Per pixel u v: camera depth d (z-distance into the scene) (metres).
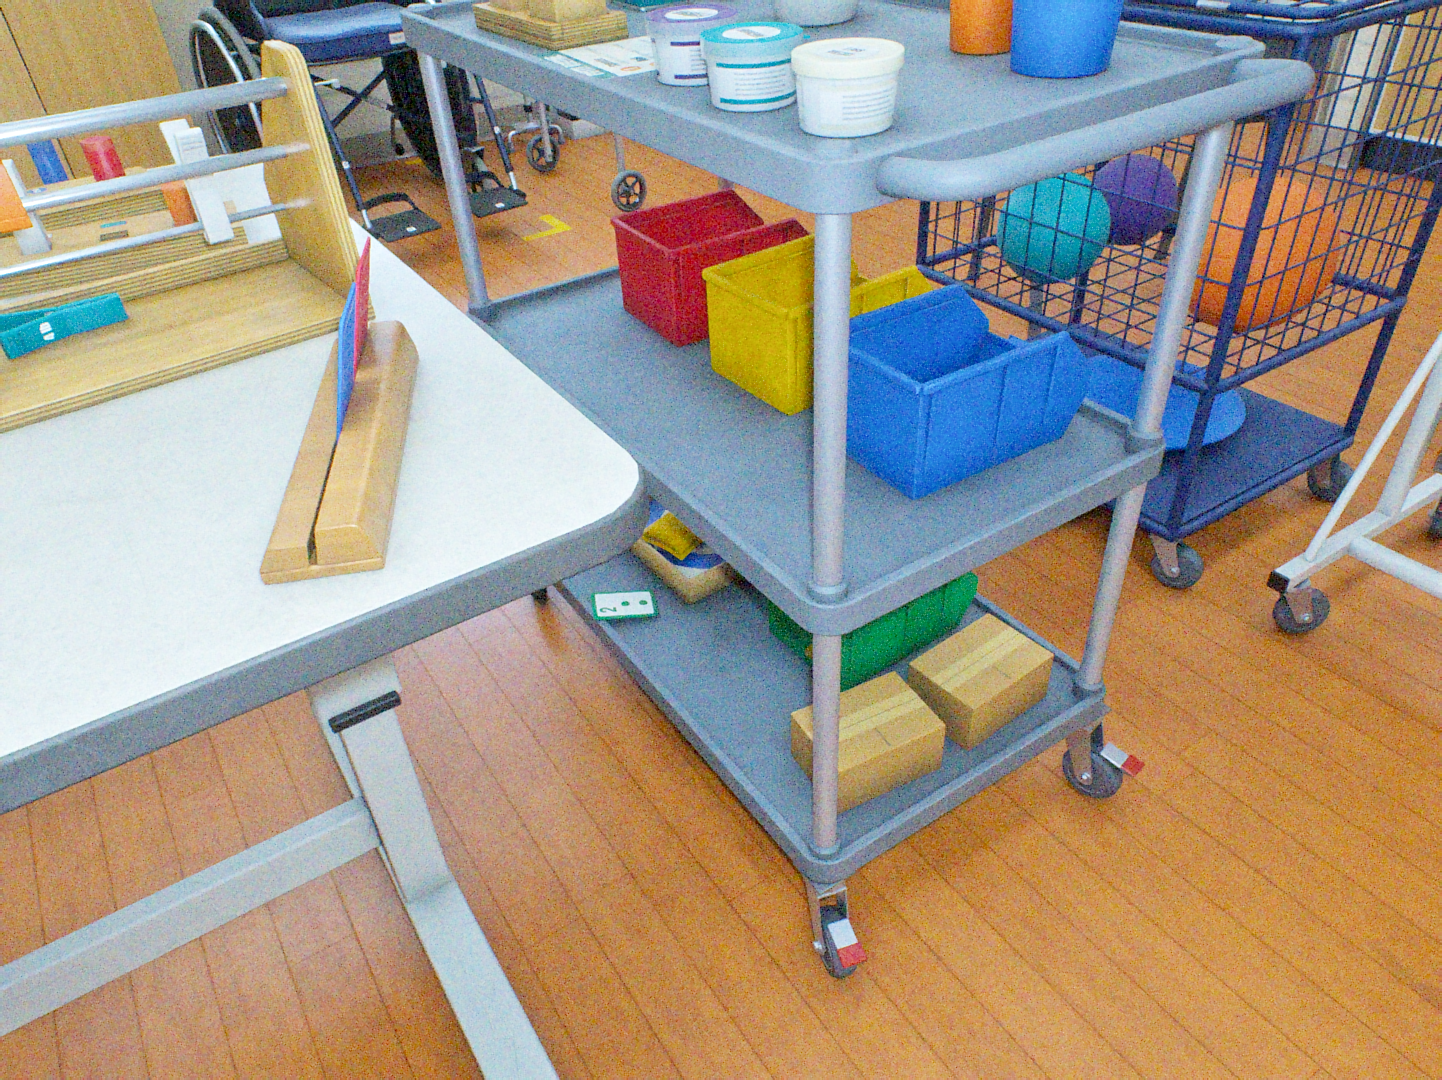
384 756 1.045
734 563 0.946
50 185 1.016
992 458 1.021
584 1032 1.098
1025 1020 1.084
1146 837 1.259
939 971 1.132
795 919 1.192
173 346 0.727
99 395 0.684
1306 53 1.161
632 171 3.163
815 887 1.072
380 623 0.501
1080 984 1.113
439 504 0.568
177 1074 1.088
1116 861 1.234
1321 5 1.561
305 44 2.799
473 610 0.529
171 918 1.013
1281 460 1.688
